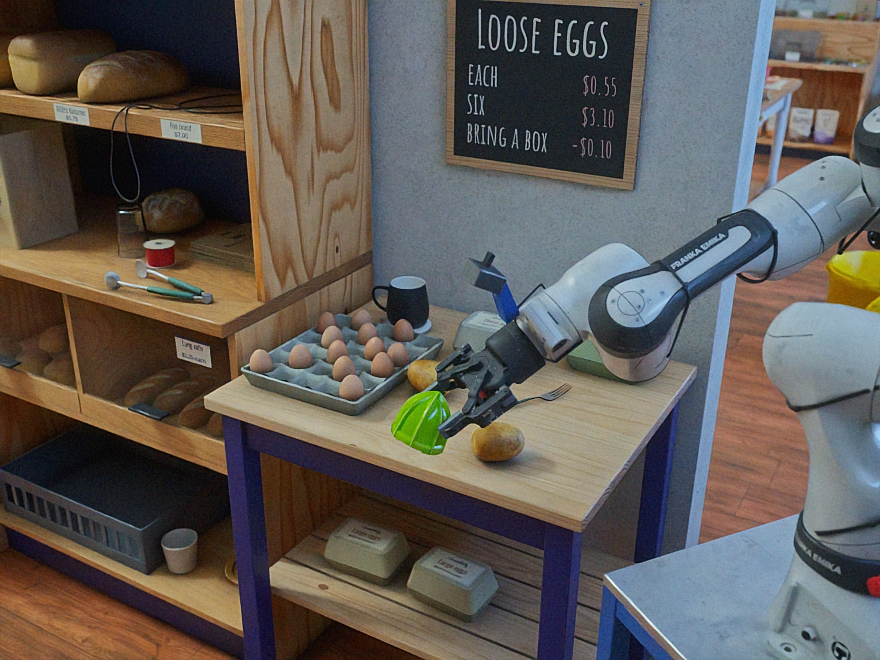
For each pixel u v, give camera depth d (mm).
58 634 2225
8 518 2415
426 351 1750
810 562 1014
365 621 1757
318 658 2160
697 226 1702
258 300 1790
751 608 1113
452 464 1447
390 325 1916
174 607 2216
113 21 2223
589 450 1489
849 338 928
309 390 1602
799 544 1029
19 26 2139
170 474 2603
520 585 1855
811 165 1206
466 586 1735
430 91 1885
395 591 1836
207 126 1701
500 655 1679
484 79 1792
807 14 6635
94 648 2183
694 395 1822
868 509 955
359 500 2121
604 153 1721
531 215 1866
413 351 1772
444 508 1484
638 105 1658
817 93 6997
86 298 1862
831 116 6668
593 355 1713
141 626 2252
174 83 2019
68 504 2278
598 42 1655
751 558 1200
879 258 3707
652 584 1151
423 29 1845
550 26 1689
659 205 1724
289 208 1787
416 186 1981
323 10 1752
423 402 1210
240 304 1775
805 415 974
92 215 2293
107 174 2421
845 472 957
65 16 2299
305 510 2058
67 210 2145
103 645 2192
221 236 2042
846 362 924
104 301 1836
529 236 1885
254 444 1664
